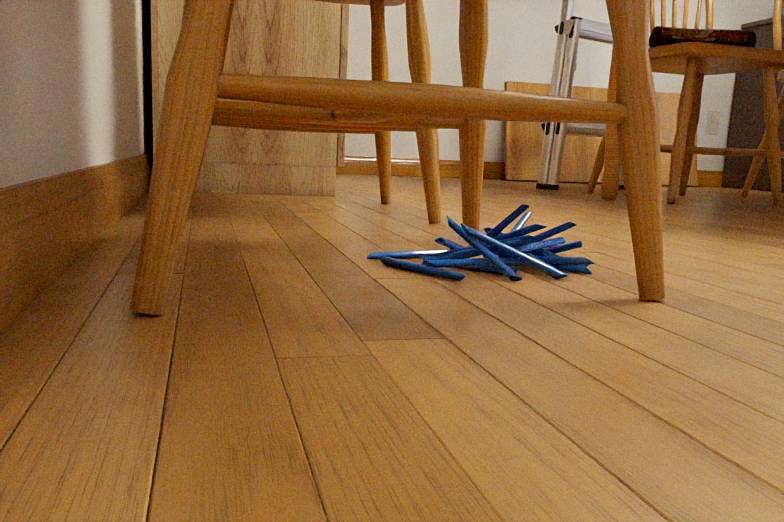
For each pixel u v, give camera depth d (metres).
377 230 1.037
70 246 0.645
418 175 3.178
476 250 0.704
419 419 0.317
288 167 1.654
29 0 0.544
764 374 0.411
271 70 1.607
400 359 0.406
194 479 0.252
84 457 0.266
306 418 0.312
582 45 3.291
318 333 0.454
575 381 0.381
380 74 1.430
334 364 0.391
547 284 0.665
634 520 0.238
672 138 3.423
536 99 0.562
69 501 0.234
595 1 3.271
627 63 0.589
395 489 0.251
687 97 2.004
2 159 0.468
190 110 0.471
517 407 0.338
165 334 0.436
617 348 0.452
